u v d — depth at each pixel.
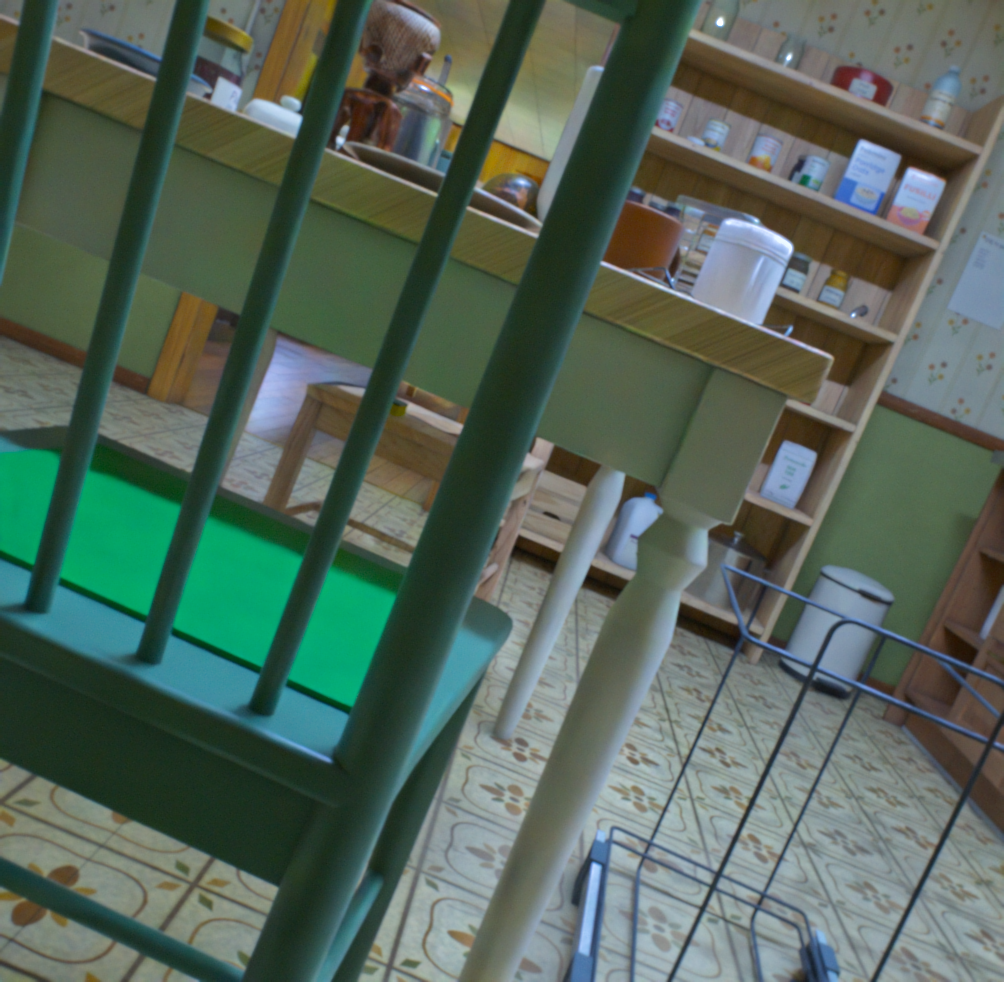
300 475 3.597
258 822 0.537
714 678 3.142
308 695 0.587
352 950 0.958
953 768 3.079
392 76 1.186
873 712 3.578
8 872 0.755
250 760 0.523
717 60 3.450
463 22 6.950
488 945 0.978
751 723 2.817
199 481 0.514
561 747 0.955
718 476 0.902
